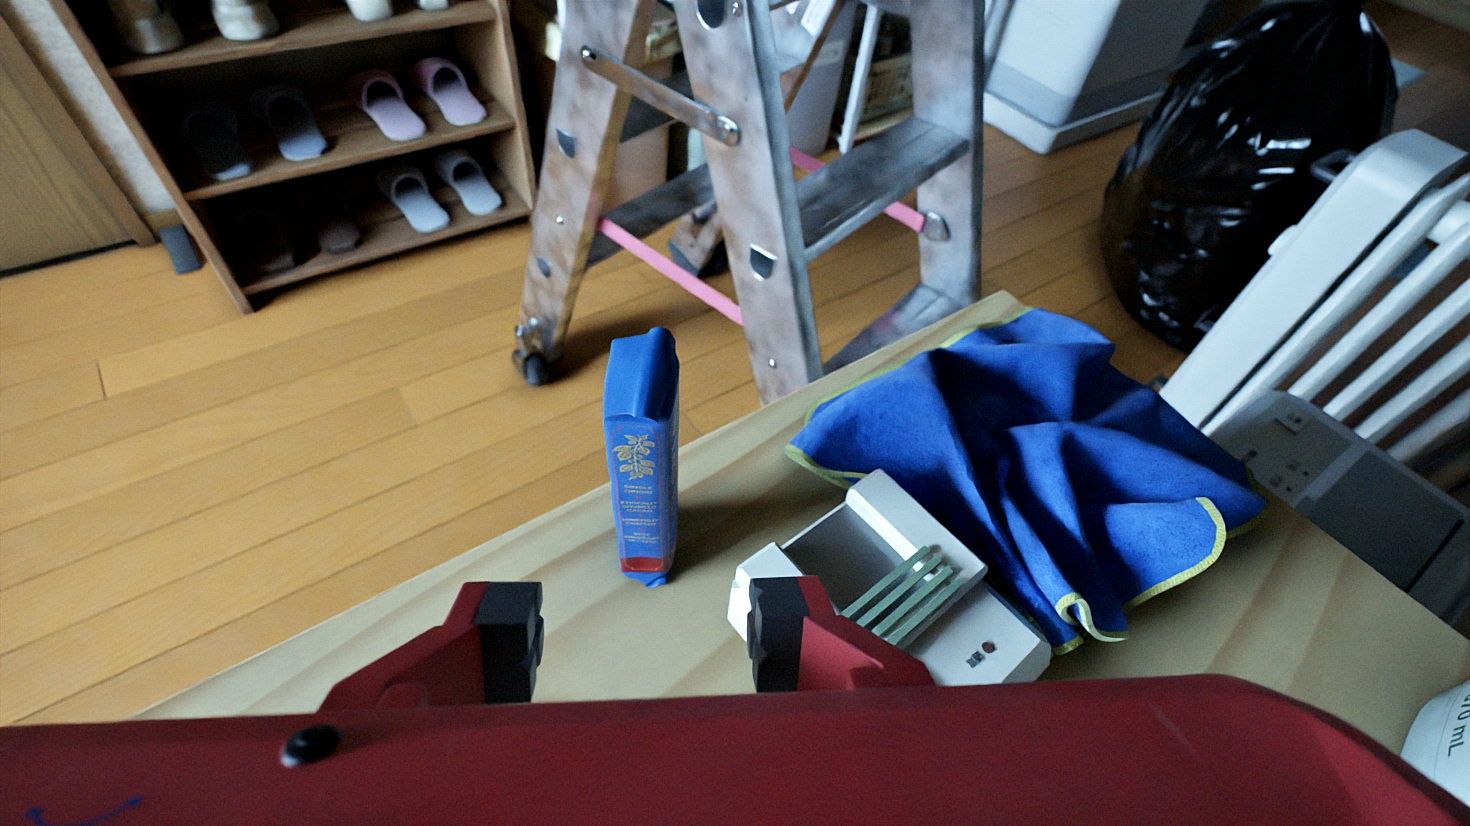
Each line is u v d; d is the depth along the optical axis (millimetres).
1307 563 333
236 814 74
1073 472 325
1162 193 1410
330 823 74
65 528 1010
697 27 619
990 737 92
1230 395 1088
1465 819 79
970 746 90
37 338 1226
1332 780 88
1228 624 307
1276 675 294
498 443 1182
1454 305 790
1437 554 542
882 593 266
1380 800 84
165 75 1248
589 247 996
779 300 751
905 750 89
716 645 279
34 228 1294
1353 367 1535
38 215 1285
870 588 267
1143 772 88
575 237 957
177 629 936
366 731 86
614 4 669
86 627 926
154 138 1121
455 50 1502
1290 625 310
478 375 1272
